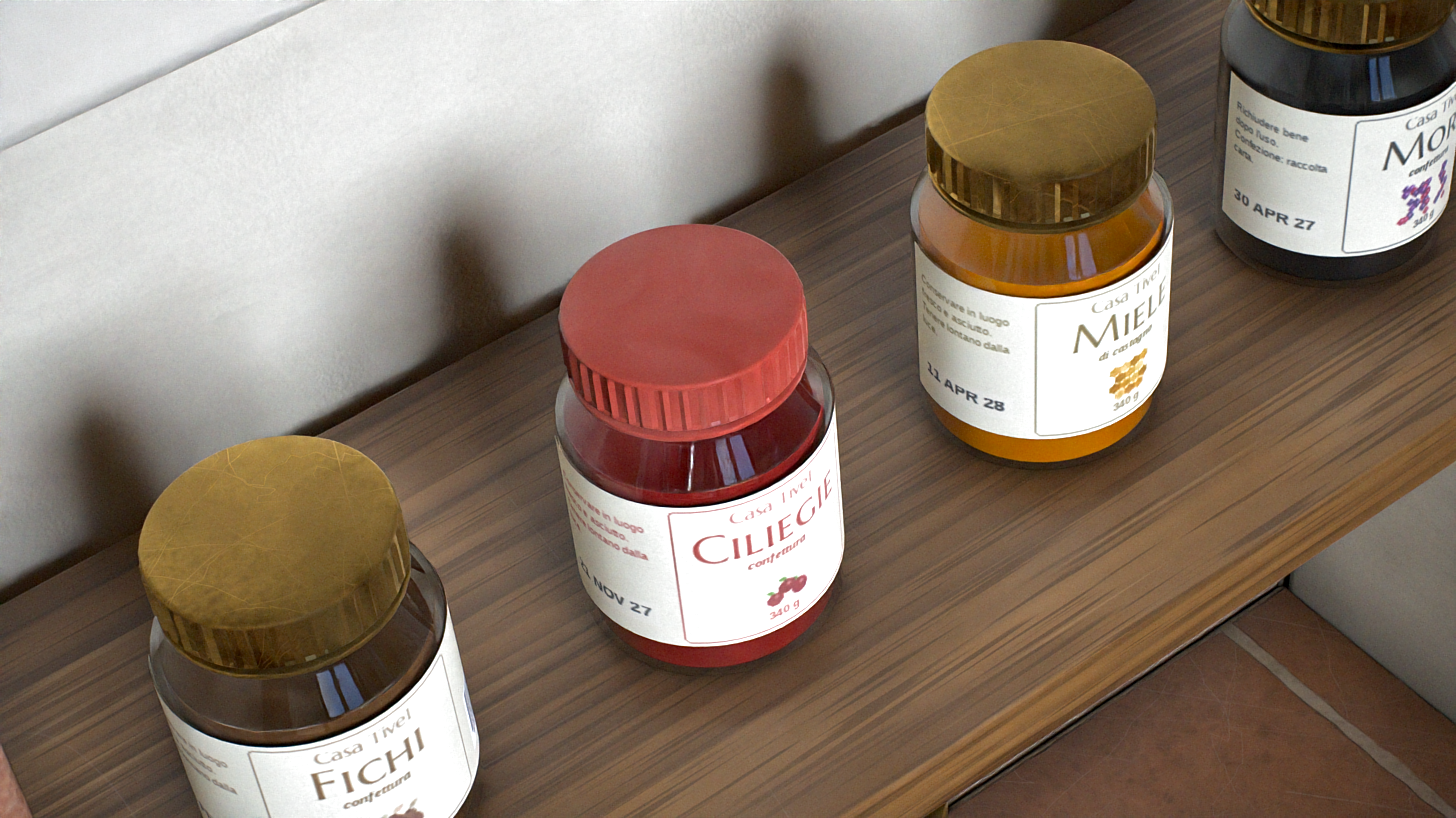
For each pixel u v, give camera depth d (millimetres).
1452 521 1089
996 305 689
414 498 746
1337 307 774
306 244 745
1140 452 737
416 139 748
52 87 279
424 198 763
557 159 787
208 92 694
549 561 725
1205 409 747
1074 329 692
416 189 759
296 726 597
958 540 718
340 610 581
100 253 701
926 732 671
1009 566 710
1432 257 786
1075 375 704
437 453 759
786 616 677
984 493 730
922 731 671
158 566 590
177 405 748
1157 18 884
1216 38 873
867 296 793
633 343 631
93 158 683
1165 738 1163
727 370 621
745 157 837
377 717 599
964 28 868
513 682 694
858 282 798
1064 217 673
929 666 687
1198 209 811
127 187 695
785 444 651
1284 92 736
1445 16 728
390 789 616
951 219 708
